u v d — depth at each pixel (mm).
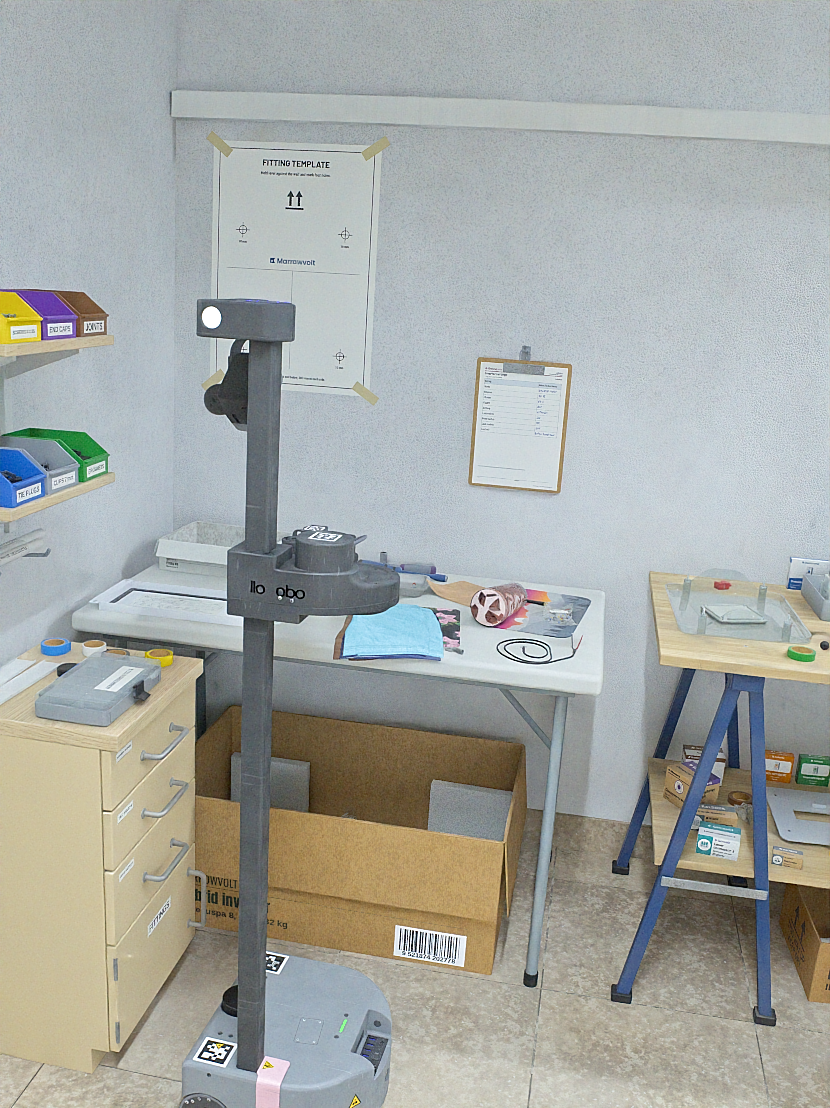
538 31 2330
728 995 2240
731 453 2483
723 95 2293
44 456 1871
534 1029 2104
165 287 2580
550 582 2643
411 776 2729
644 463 2527
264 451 1455
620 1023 2135
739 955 2382
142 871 1909
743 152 2315
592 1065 2012
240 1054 1726
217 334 1412
